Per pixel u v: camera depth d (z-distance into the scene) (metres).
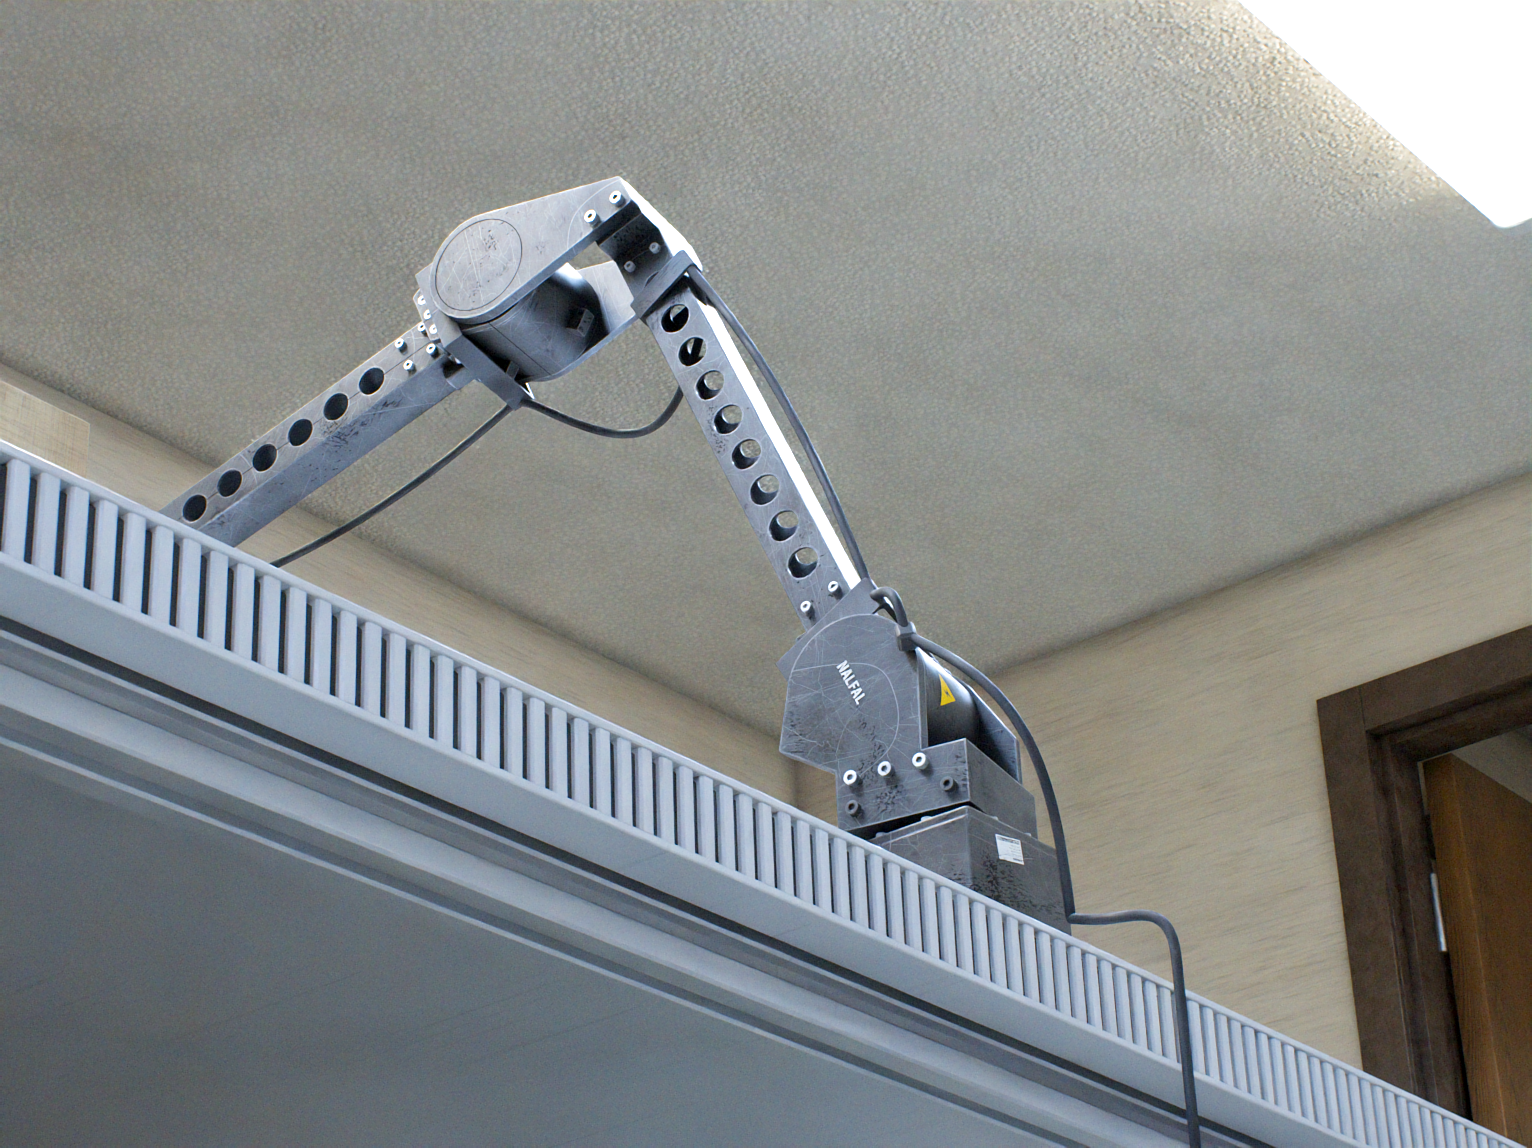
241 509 1.964
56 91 3.546
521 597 4.624
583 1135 1.651
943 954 1.430
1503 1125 4.252
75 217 3.757
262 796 1.186
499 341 1.911
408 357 1.937
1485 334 4.102
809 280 3.933
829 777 5.038
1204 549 4.576
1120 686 4.737
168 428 4.179
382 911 1.381
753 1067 1.571
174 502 1.983
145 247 3.817
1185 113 3.663
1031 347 4.087
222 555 1.151
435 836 1.266
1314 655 4.538
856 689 1.659
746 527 4.469
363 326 3.985
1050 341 4.076
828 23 3.494
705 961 1.359
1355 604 4.524
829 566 1.731
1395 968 4.274
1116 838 4.649
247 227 3.789
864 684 1.658
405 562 4.511
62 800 1.269
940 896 1.442
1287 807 4.481
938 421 4.238
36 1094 1.565
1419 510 4.500
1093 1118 1.556
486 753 1.230
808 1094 1.609
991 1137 1.679
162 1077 1.551
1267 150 3.732
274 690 1.157
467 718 1.227
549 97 3.590
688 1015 1.392
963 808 1.594
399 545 4.476
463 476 4.316
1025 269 3.930
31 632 1.123
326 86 3.557
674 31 3.496
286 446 1.956
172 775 1.159
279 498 1.969
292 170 3.692
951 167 3.737
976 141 3.694
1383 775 4.425
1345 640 4.514
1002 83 3.600
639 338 4.033
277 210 3.761
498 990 1.468
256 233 3.800
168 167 3.678
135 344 4.001
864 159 3.717
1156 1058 1.538
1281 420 4.270
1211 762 4.588
